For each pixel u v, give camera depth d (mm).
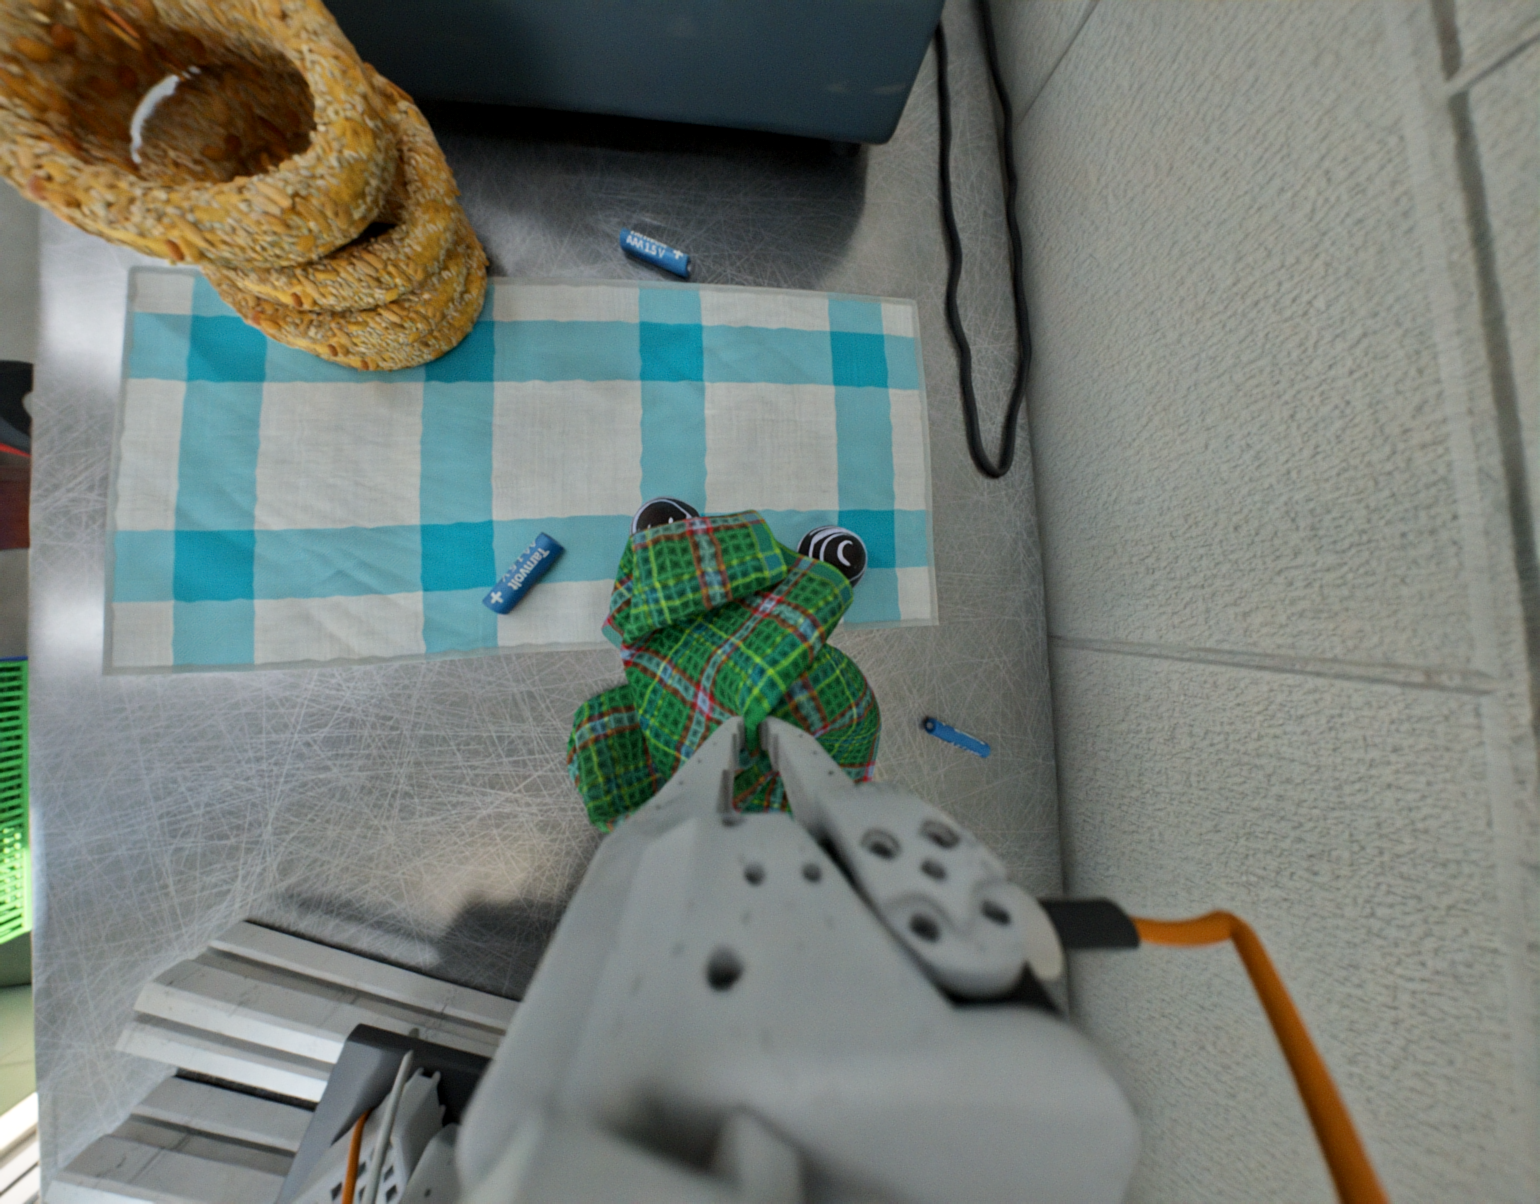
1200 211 147
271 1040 132
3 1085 630
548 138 188
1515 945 93
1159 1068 177
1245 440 140
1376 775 114
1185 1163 167
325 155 105
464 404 177
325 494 168
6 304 870
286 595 164
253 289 132
